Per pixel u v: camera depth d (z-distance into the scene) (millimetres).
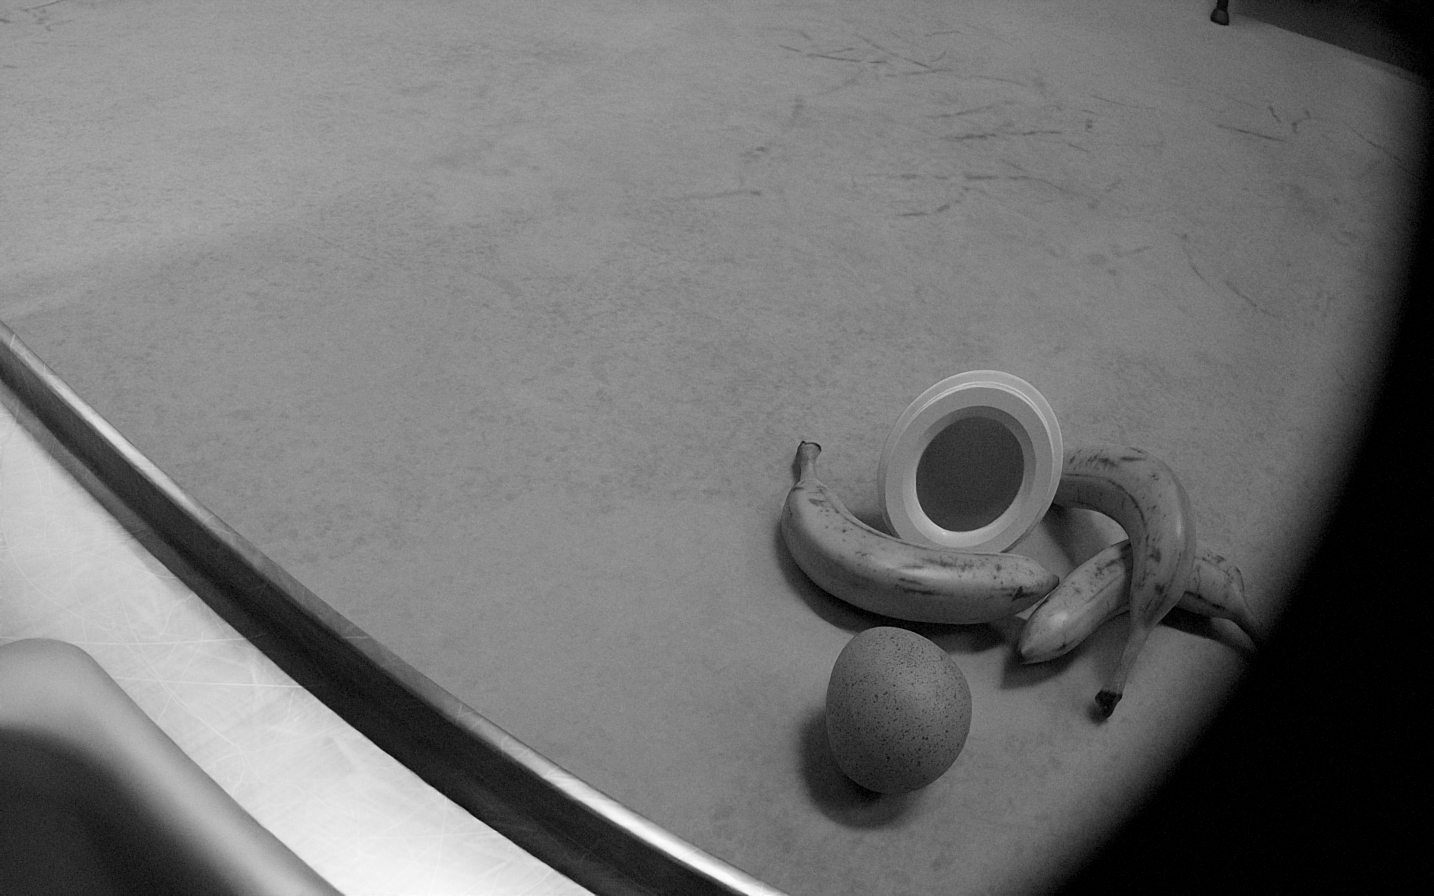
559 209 764
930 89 956
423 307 647
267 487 490
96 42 1168
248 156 872
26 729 140
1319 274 504
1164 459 393
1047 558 359
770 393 531
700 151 849
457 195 794
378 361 593
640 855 146
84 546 263
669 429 513
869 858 237
